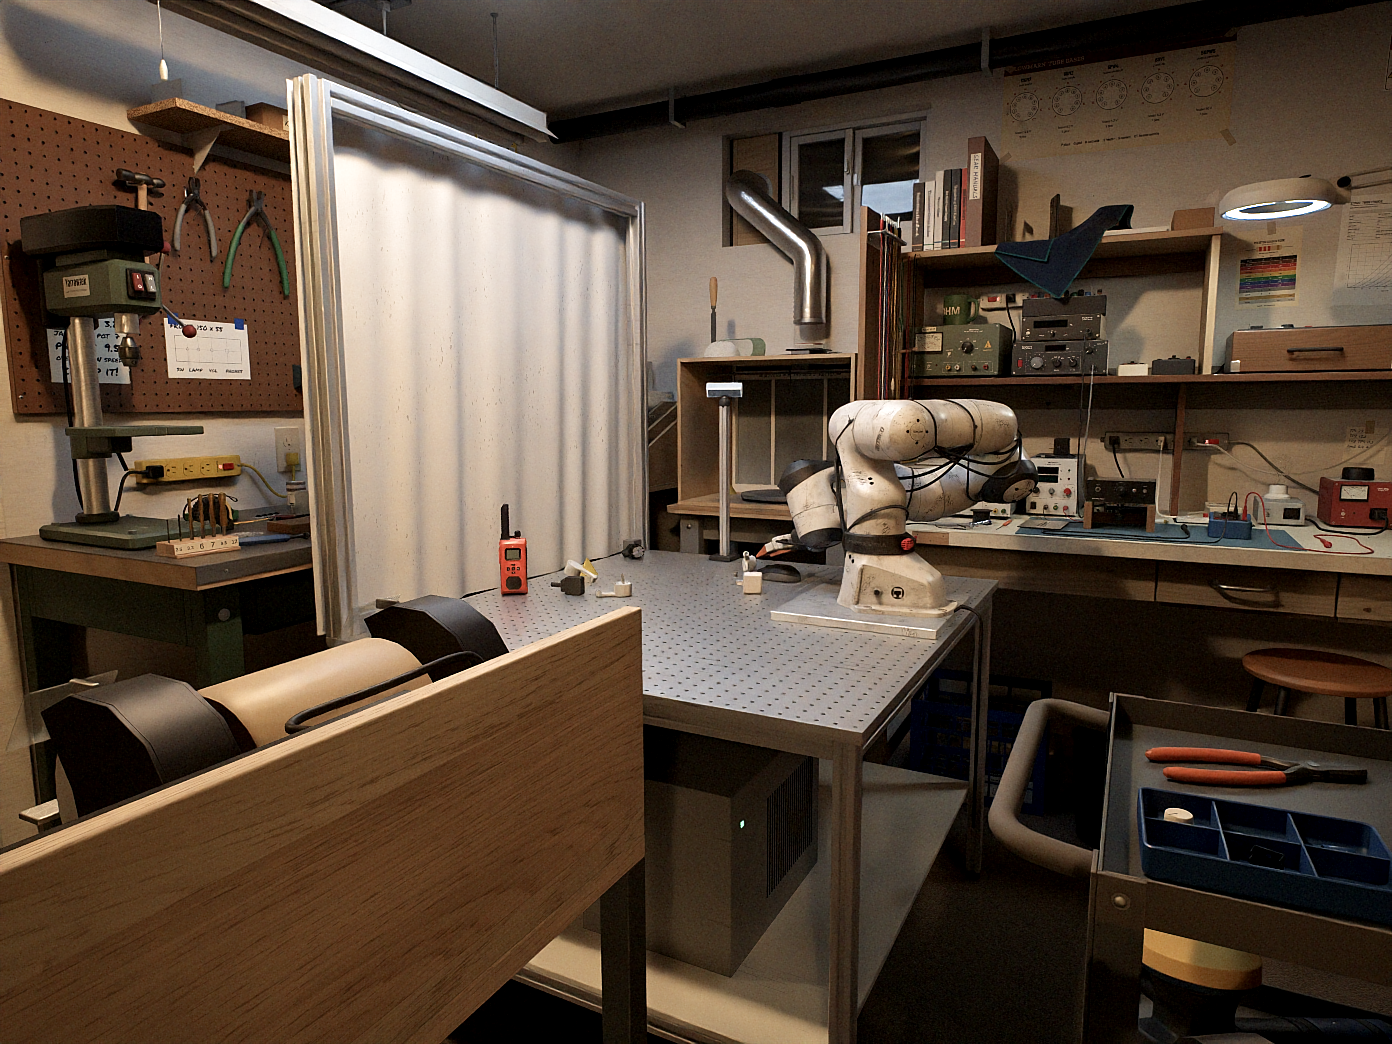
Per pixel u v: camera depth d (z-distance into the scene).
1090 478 2.162
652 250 3.196
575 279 2.109
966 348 2.432
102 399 1.805
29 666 1.701
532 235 1.961
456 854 0.456
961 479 1.797
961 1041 1.521
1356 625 2.359
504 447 1.903
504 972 0.498
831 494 1.788
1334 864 0.625
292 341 2.200
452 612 0.642
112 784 0.437
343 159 1.502
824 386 2.774
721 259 3.076
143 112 1.811
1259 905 0.544
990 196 2.496
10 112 1.633
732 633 1.523
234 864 0.341
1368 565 1.753
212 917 0.334
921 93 2.707
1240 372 2.173
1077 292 2.546
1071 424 2.622
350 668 0.562
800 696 1.197
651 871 1.392
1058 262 2.299
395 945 0.420
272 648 2.224
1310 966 0.535
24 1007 0.277
